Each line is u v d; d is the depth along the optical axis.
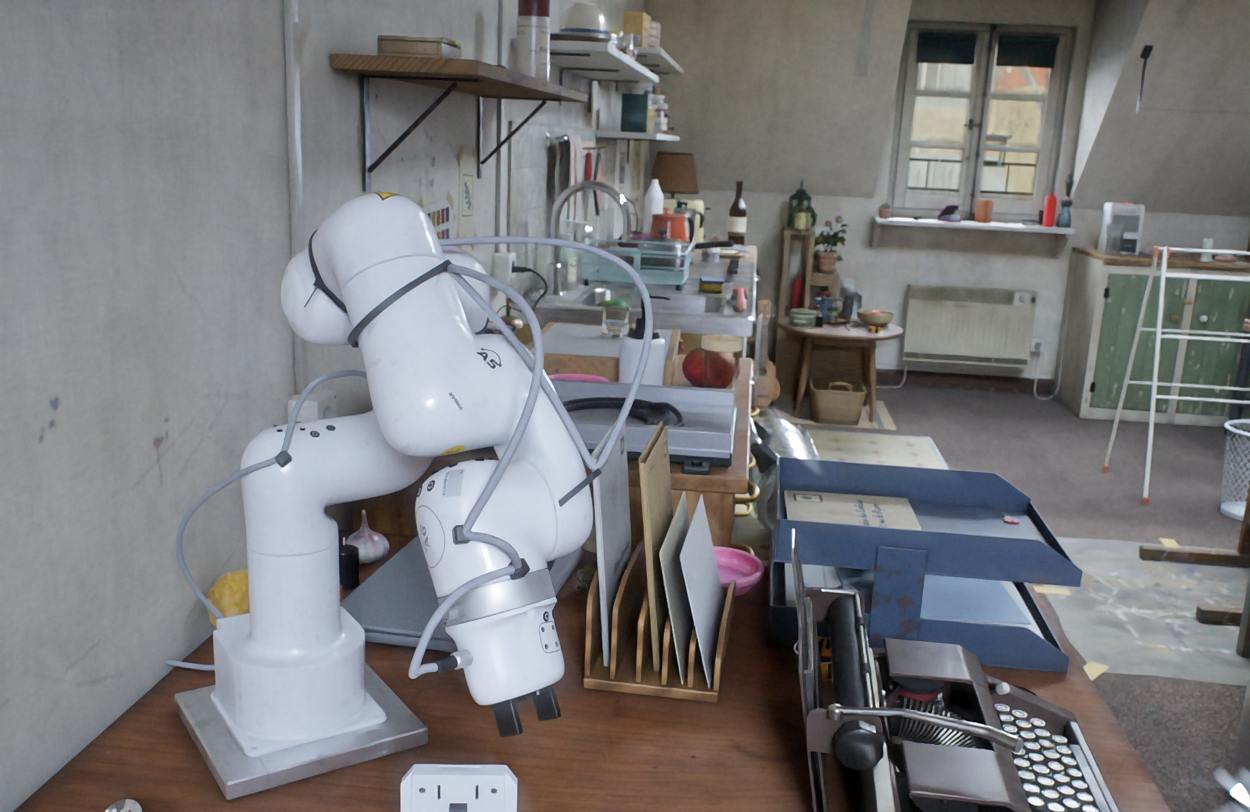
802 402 5.821
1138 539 3.959
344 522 1.691
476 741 1.057
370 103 1.678
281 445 0.971
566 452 0.785
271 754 0.987
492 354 0.785
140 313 1.083
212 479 1.255
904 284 6.270
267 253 1.357
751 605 1.400
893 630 1.261
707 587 1.252
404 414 0.754
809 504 1.435
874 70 5.469
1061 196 6.077
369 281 0.777
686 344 2.694
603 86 4.114
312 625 1.009
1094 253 5.764
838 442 5.075
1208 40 5.147
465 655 0.729
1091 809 0.918
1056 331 6.254
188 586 1.216
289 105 1.380
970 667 1.044
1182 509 4.328
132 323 1.070
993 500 1.479
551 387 0.788
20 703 0.939
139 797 0.946
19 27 0.879
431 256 0.799
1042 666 1.255
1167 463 4.985
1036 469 4.790
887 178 6.140
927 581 1.438
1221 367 5.651
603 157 4.186
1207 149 5.665
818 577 1.438
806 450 3.693
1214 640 3.141
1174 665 2.971
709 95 5.697
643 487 1.140
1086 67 5.909
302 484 0.973
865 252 6.247
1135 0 5.197
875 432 5.291
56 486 0.968
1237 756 2.358
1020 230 5.929
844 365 5.939
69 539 0.992
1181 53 5.218
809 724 0.906
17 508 0.917
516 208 2.720
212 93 1.194
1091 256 5.772
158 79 1.086
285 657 1.003
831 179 6.089
